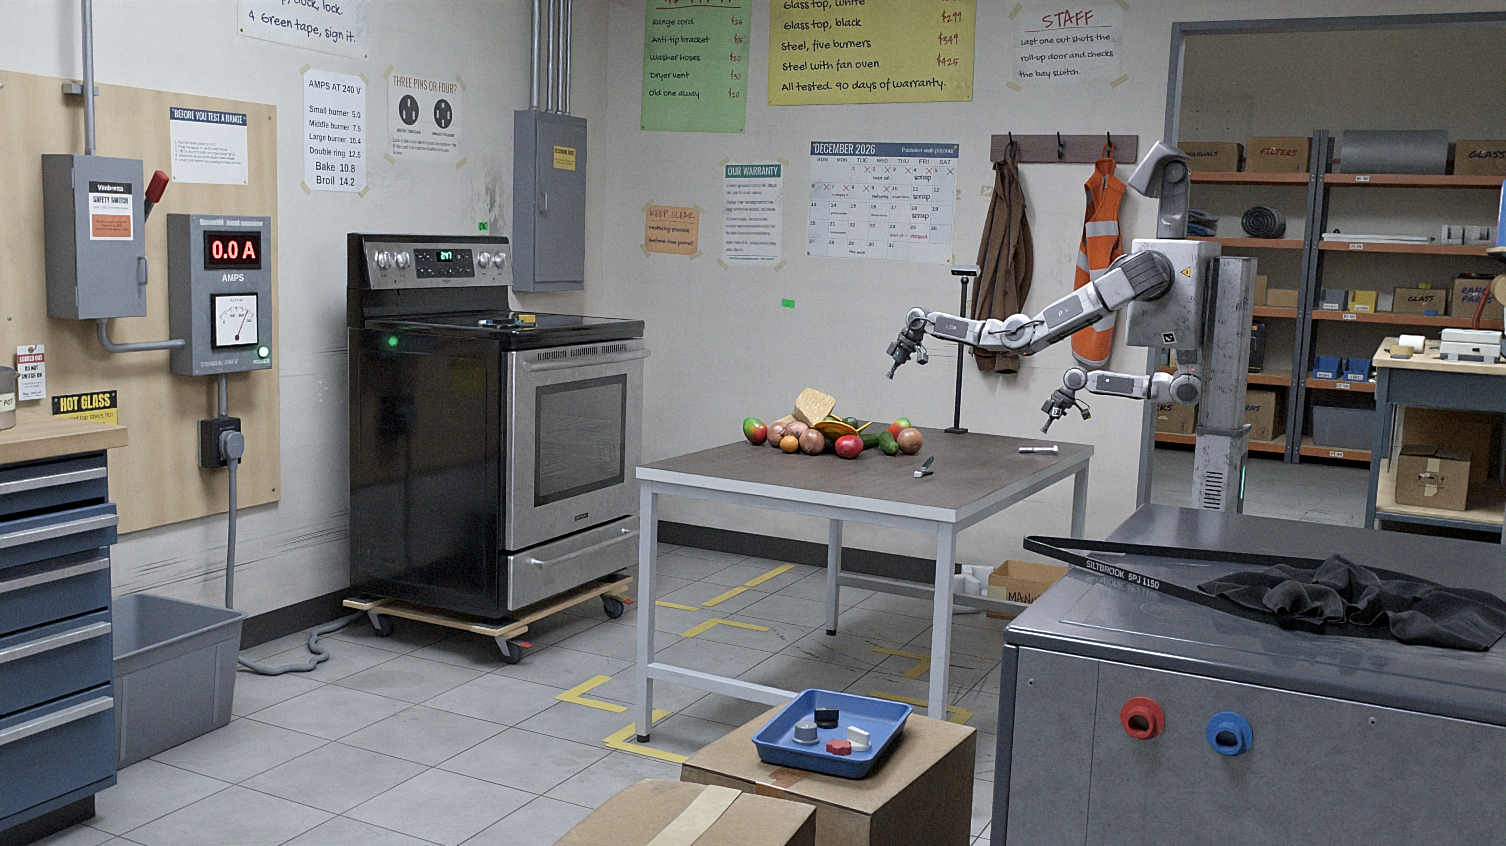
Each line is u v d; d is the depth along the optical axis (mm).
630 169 5821
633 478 4702
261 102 4139
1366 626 1349
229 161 4026
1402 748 1205
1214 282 3364
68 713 2876
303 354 4391
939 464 3733
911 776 1996
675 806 1774
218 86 3988
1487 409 6013
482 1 5033
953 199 5194
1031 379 5133
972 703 4025
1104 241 4804
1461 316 8315
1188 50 9375
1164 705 1295
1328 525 1916
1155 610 1428
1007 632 1355
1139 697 1302
